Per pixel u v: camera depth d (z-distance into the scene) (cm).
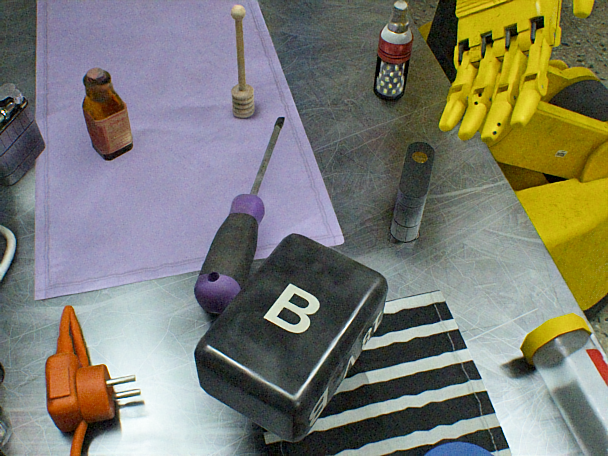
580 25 231.7
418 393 47.3
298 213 57.5
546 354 47.5
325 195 58.8
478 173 60.9
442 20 112.9
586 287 139.0
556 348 45.5
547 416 46.6
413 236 54.0
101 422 45.9
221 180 59.7
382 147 62.7
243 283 50.7
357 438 45.3
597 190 131.6
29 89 67.1
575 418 46.3
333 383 39.9
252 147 62.2
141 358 49.0
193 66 69.4
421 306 51.9
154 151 61.8
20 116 57.3
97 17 74.6
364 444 45.1
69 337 47.6
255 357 38.4
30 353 49.0
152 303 51.9
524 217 57.8
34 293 52.2
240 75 61.6
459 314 51.7
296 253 42.9
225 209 57.7
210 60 70.0
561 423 46.3
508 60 48.8
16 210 57.4
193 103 65.8
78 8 75.7
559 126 122.2
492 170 61.1
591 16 235.3
